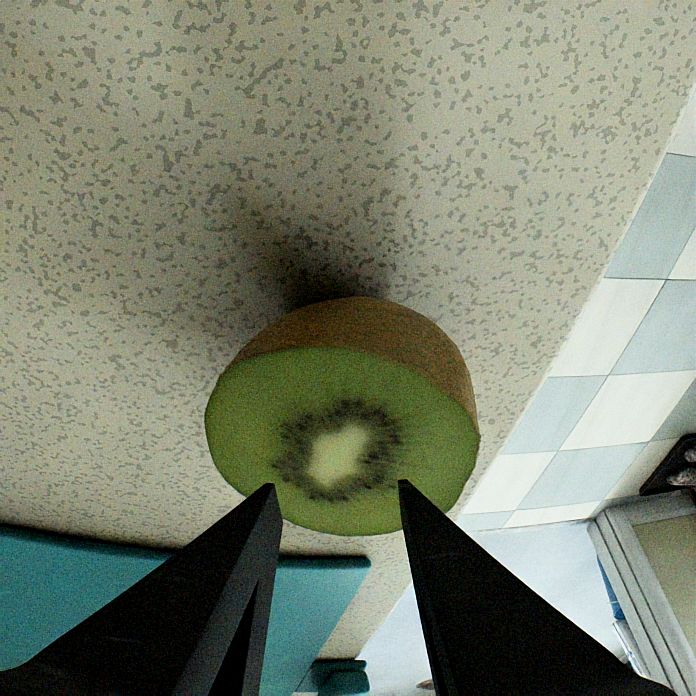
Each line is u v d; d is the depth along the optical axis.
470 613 0.073
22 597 0.189
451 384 0.122
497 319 0.168
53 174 0.128
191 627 0.069
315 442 0.127
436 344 0.130
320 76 0.131
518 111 0.144
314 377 0.122
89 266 0.138
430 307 0.162
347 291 0.154
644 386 1.711
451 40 0.134
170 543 0.189
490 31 0.135
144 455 0.167
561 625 0.069
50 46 0.117
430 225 0.151
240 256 0.145
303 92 0.132
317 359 0.120
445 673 0.068
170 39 0.122
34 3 0.114
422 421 0.122
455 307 0.163
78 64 0.120
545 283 0.166
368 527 0.136
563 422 1.699
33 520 0.174
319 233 0.146
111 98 0.124
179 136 0.130
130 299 0.144
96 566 0.183
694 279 1.563
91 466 0.166
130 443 0.164
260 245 0.144
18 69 0.118
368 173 0.142
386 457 0.127
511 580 0.079
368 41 0.130
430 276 0.157
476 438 0.123
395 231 0.150
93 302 0.142
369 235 0.149
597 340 1.574
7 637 0.205
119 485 0.171
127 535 0.184
